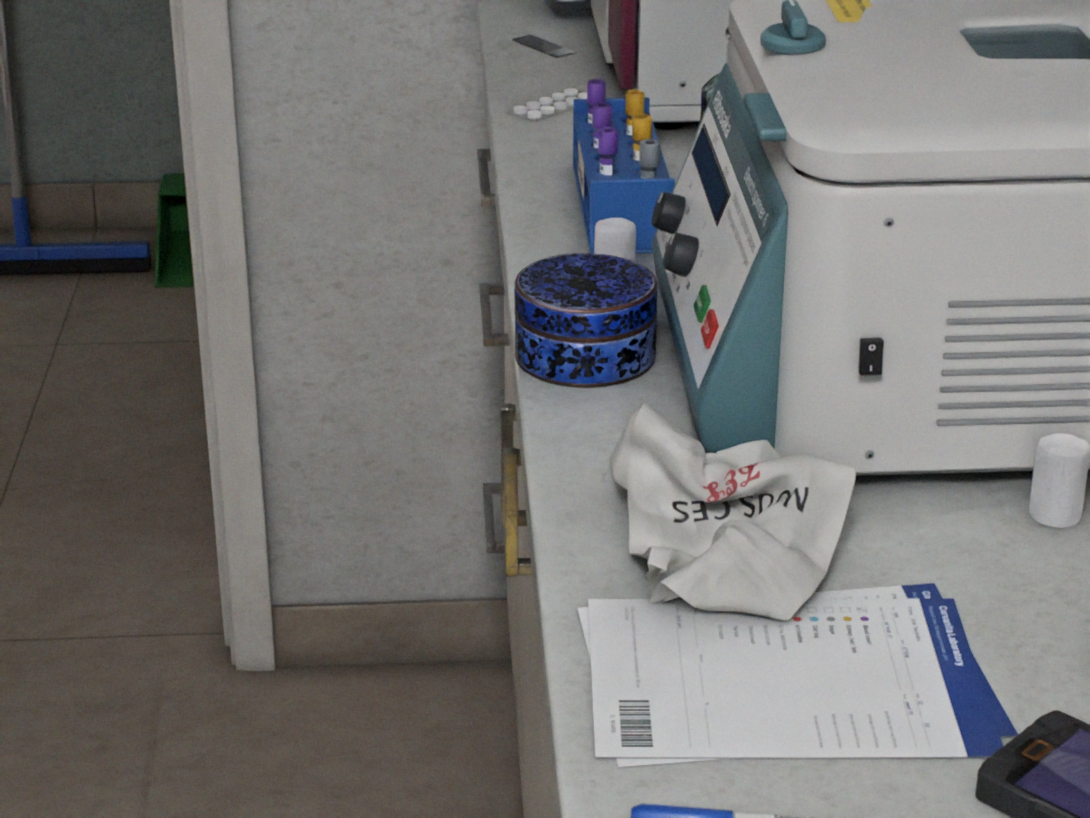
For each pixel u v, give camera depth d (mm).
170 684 2636
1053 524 1262
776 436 1304
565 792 1035
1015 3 1406
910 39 1335
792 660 1136
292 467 2543
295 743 2525
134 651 2702
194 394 3354
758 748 1065
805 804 1027
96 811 2411
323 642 2655
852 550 1240
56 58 3826
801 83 1265
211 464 2585
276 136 2346
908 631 1161
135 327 3580
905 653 1142
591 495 1299
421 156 2367
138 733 2544
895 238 1217
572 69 2049
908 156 1197
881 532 1259
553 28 2169
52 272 3777
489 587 2640
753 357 1279
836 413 1269
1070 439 1260
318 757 2500
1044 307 1244
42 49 3817
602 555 1235
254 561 2586
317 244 2410
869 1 1412
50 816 2403
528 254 1638
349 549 2602
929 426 1277
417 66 2318
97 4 3784
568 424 1383
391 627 2651
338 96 2329
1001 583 1208
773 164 1281
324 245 2411
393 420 2522
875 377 1259
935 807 1025
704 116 1482
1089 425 1283
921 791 1036
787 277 1251
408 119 2346
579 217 1707
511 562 1588
